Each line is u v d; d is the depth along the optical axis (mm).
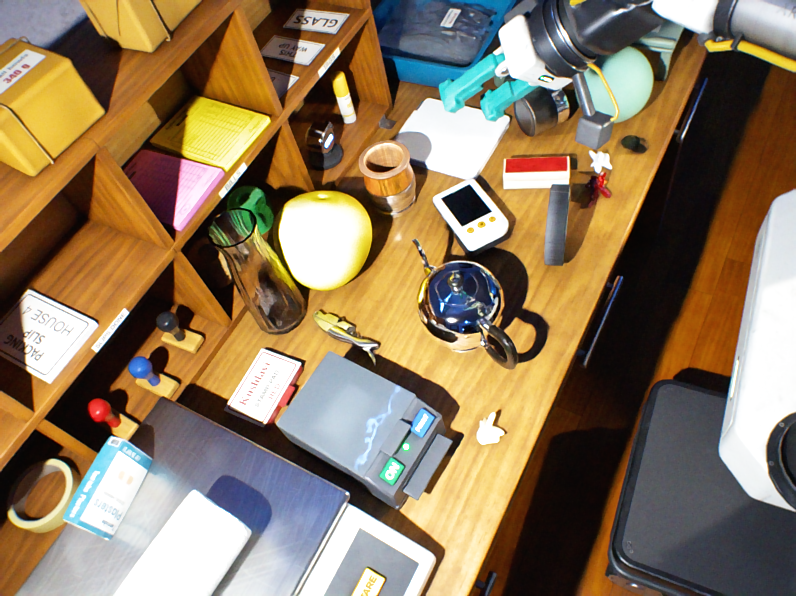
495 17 1278
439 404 857
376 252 1018
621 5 487
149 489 763
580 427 1584
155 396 930
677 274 1766
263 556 695
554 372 851
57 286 818
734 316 1668
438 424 785
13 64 643
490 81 1188
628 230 956
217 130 915
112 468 715
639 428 1385
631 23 499
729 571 1139
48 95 629
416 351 907
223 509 673
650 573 1162
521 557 1447
